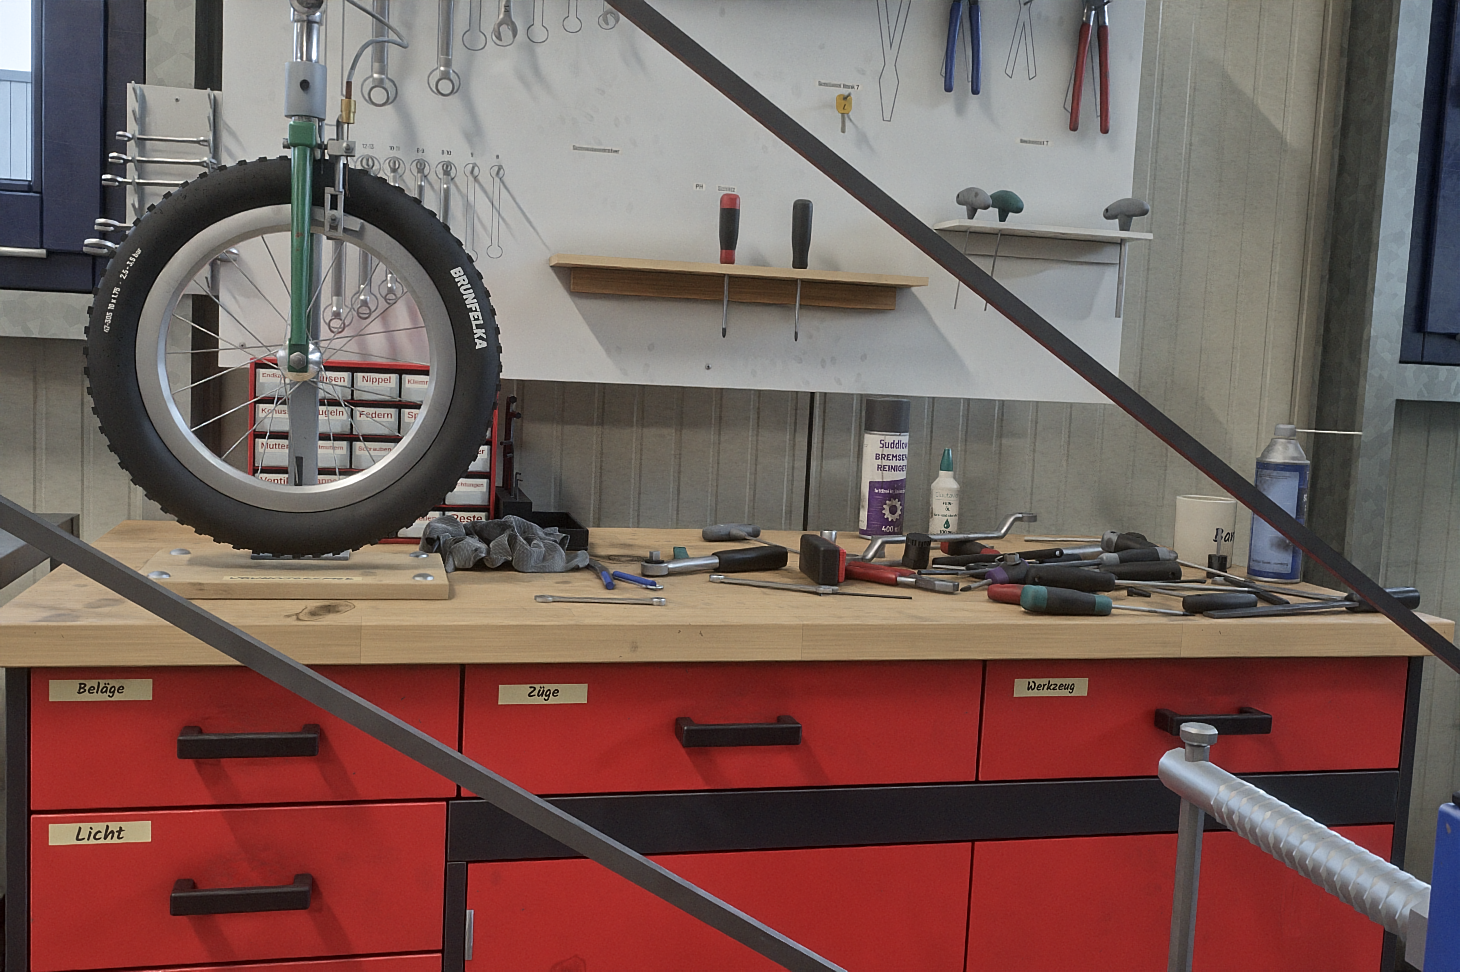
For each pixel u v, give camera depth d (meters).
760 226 2.001
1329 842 0.362
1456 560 2.557
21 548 1.533
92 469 1.978
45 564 1.976
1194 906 0.436
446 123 1.881
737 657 1.345
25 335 1.815
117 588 0.085
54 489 1.969
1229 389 2.408
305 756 1.243
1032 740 1.460
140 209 1.814
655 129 1.950
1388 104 2.275
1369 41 2.401
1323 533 2.479
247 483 1.386
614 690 1.345
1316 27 2.377
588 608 1.375
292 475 1.478
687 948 1.390
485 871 1.332
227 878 1.274
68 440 1.966
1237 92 2.353
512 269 1.922
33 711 1.220
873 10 2.009
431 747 0.087
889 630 1.381
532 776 1.334
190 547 1.643
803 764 1.400
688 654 1.333
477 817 1.325
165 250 1.340
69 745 1.230
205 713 1.255
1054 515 2.351
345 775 1.291
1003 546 2.013
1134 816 1.499
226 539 1.384
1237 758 1.523
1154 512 2.396
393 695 1.294
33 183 1.817
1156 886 1.514
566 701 1.334
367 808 1.299
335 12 1.833
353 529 1.405
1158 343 2.365
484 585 1.478
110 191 1.842
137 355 1.349
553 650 1.301
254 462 1.721
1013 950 1.480
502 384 2.105
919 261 2.065
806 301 2.006
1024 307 0.109
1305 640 1.499
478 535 1.664
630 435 2.161
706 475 2.197
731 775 1.383
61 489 1.971
